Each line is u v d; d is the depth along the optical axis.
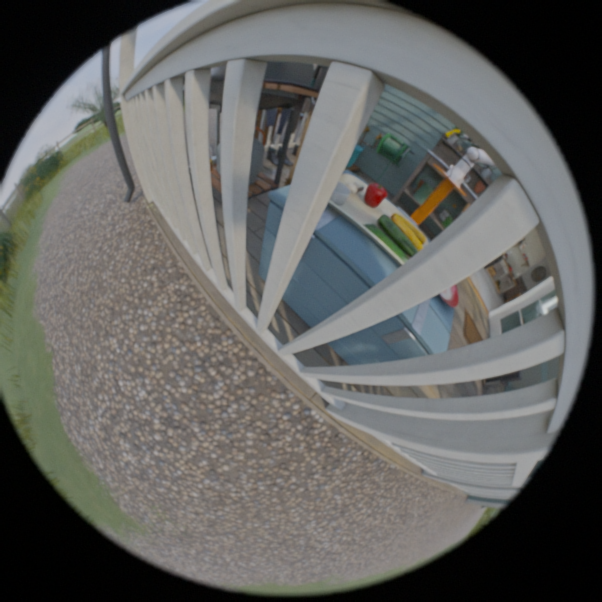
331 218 0.469
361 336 0.576
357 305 0.178
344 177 0.595
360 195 0.586
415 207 1.801
